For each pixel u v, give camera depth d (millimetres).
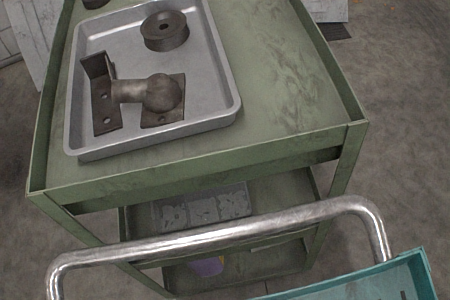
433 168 1281
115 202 528
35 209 1391
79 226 506
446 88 1478
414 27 1715
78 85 532
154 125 487
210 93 512
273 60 538
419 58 1591
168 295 981
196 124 445
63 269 358
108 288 1190
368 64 1597
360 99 1495
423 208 1204
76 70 537
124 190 447
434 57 1587
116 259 359
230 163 439
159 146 479
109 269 1228
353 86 1536
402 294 339
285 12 598
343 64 1611
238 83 520
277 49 550
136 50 583
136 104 519
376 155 1345
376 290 349
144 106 504
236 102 451
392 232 1177
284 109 487
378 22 1753
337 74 476
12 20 1469
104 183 425
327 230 732
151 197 534
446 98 1449
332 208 358
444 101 1441
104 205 530
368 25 1745
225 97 503
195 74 536
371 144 1374
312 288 335
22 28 1513
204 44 570
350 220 1225
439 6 1807
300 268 998
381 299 342
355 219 1224
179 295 1016
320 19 1743
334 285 354
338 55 1645
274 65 532
